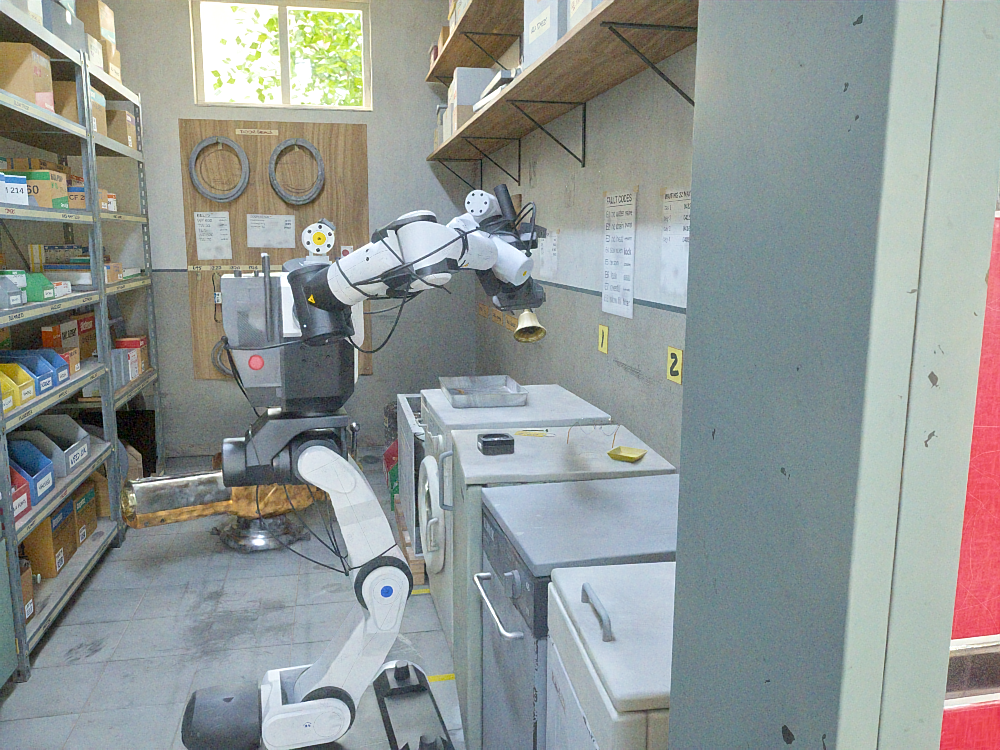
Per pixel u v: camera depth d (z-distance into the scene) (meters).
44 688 2.524
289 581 3.323
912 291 0.335
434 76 4.910
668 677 1.004
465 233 1.464
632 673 1.013
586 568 1.338
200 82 5.005
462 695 2.213
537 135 3.698
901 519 0.352
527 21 2.457
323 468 1.789
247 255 5.105
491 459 2.102
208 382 5.204
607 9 1.776
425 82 5.175
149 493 3.296
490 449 2.133
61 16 3.455
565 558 1.441
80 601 3.133
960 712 0.385
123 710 2.407
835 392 0.359
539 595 1.434
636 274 2.538
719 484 0.471
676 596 0.538
